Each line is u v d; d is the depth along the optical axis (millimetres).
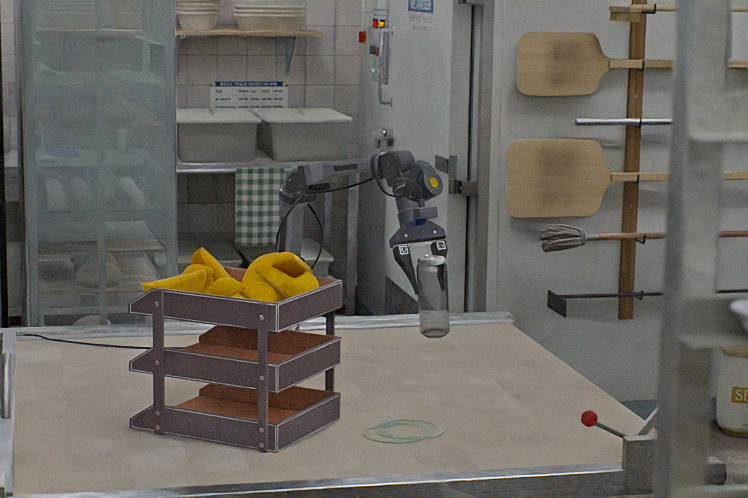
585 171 6005
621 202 6102
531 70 5890
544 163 5966
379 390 3343
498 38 5877
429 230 3341
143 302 2971
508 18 5871
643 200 6121
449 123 6005
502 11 5862
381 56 6870
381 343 3769
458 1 5880
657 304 6213
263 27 7648
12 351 3546
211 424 2942
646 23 5995
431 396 3301
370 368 3528
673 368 892
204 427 2951
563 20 5920
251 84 7909
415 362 3589
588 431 3063
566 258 6093
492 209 5991
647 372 6255
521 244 6041
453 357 3642
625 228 6106
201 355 2929
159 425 2988
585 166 6002
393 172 3362
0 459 2763
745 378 6057
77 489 2676
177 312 2939
